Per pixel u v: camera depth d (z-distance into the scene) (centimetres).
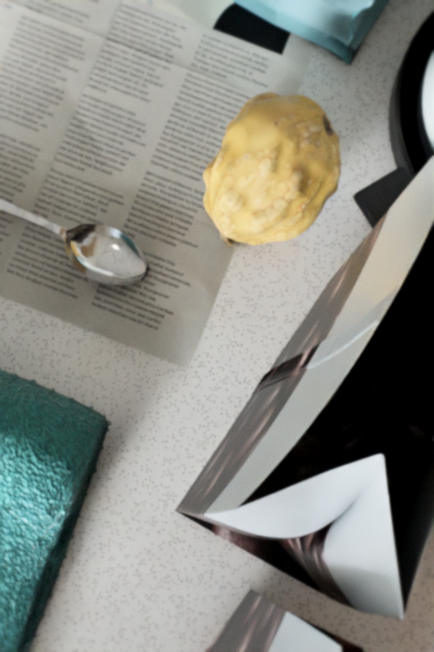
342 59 65.2
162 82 65.5
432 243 48.3
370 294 42.6
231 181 59.2
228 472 49.9
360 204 60.4
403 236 41.4
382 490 35.4
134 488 61.8
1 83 65.3
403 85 63.5
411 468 60.5
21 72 65.4
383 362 62.8
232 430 59.1
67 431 59.4
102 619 60.7
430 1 66.7
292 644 41.7
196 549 61.4
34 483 58.4
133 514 61.6
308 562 52.8
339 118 65.4
